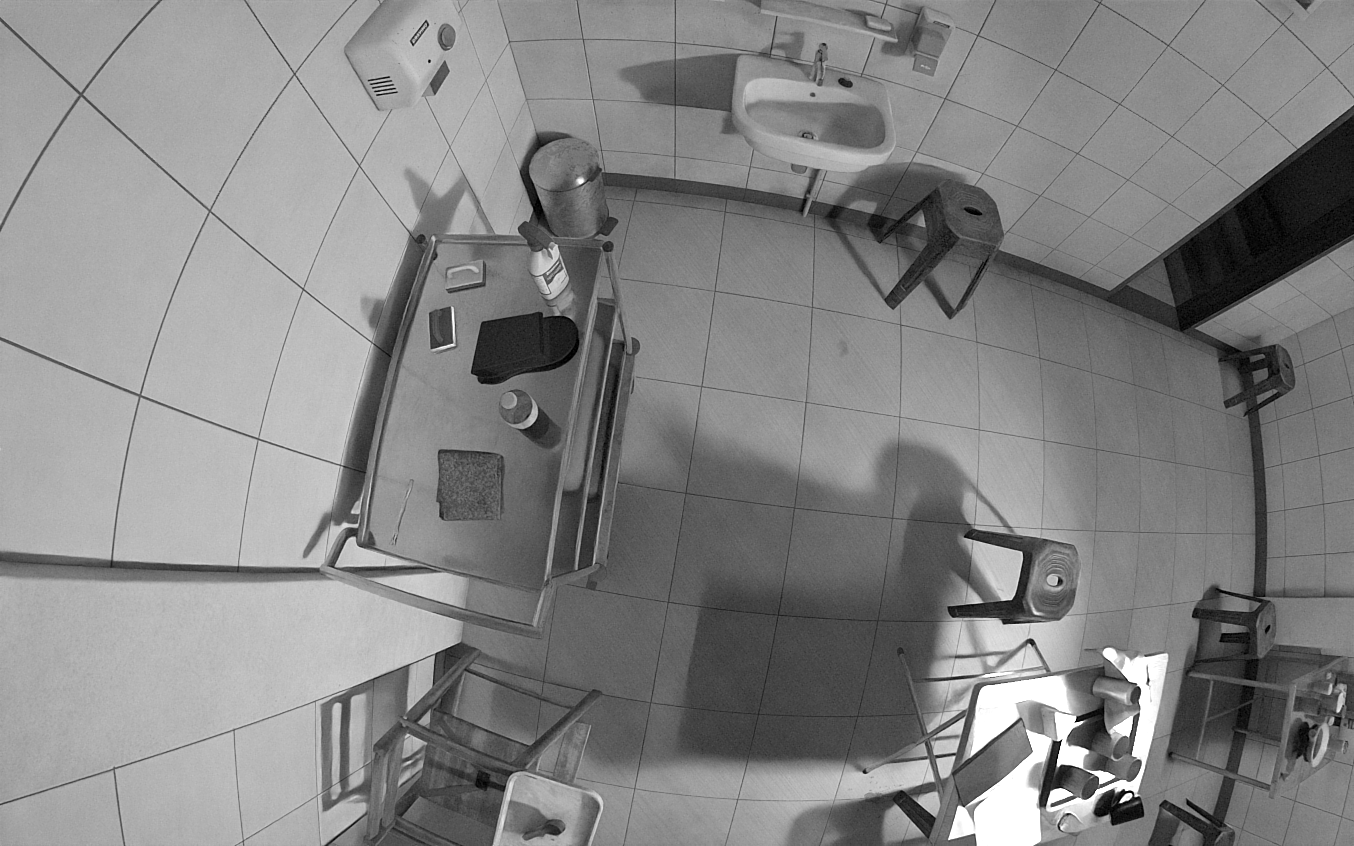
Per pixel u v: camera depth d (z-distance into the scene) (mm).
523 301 1152
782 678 1676
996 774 885
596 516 1642
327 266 893
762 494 1863
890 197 1923
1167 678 1487
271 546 791
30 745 171
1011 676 1609
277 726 727
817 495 1856
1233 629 1494
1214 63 652
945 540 1790
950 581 1745
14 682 179
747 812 1517
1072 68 981
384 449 1067
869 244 2134
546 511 1029
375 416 1183
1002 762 896
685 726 1635
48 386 296
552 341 1102
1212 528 1687
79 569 325
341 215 897
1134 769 763
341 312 976
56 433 311
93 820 230
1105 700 901
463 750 968
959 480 1851
